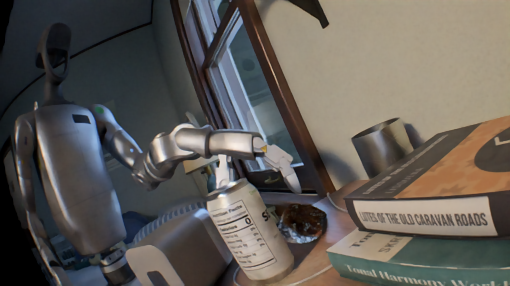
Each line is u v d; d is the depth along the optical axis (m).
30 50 1.154
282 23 0.699
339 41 0.575
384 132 0.412
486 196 0.168
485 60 0.373
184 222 0.342
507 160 0.193
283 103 0.783
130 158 0.502
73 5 1.384
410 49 0.461
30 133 0.232
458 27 0.387
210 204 0.302
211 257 0.346
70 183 0.304
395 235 0.249
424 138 0.500
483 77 0.384
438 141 0.343
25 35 0.930
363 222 0.279
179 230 0.316
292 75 0.740
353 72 0.575
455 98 0.429
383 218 0.251
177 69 1.919
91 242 0.299
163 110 2.520
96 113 0.475
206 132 0.441
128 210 2.070
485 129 0.295
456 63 0.409
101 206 0.369
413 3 0.426
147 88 2.463
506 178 0.168
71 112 0.371
